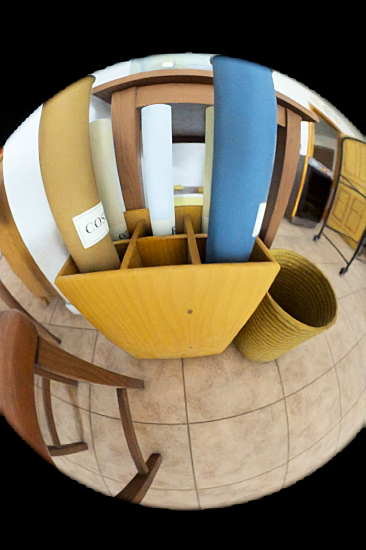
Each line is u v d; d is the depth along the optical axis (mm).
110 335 265
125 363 417
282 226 1161
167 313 205
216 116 67
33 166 100
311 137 619
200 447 222
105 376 183
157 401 337
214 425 279
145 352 368
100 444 179
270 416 270
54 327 471
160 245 231
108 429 237
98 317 206
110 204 196
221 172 106
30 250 262
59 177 70
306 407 248
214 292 177
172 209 228
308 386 308
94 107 93
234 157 88
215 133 83
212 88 93
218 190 122
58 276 141
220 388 367
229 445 218
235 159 89
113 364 409
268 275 162
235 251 160
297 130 141
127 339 283
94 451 143
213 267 149
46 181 66
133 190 304
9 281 673
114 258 184
